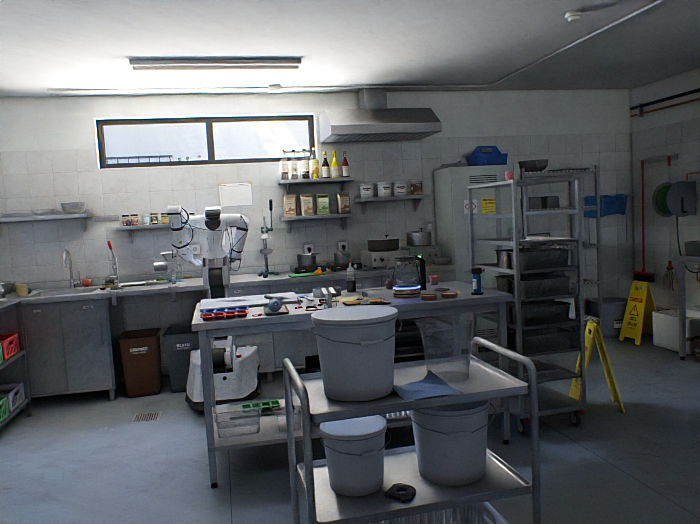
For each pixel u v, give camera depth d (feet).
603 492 9.321
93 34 11.762
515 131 20.128
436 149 19.546
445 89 19.259
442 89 19.232
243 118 18.359
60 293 16.708
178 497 9.994
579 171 18.995
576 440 11.425
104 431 13.449
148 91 17.075
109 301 15.833
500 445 11.406
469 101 19.703
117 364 16.296
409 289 11.439
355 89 18.473
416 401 5.668
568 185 20.672
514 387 5.903
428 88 18.949
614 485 9.528
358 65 15.496
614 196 20.631
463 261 18.342
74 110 17.117
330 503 6.001
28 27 11.121
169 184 17.803
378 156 19.138
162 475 10.911
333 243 19.001
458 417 6.081
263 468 10.977
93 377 15.575
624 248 21.317
